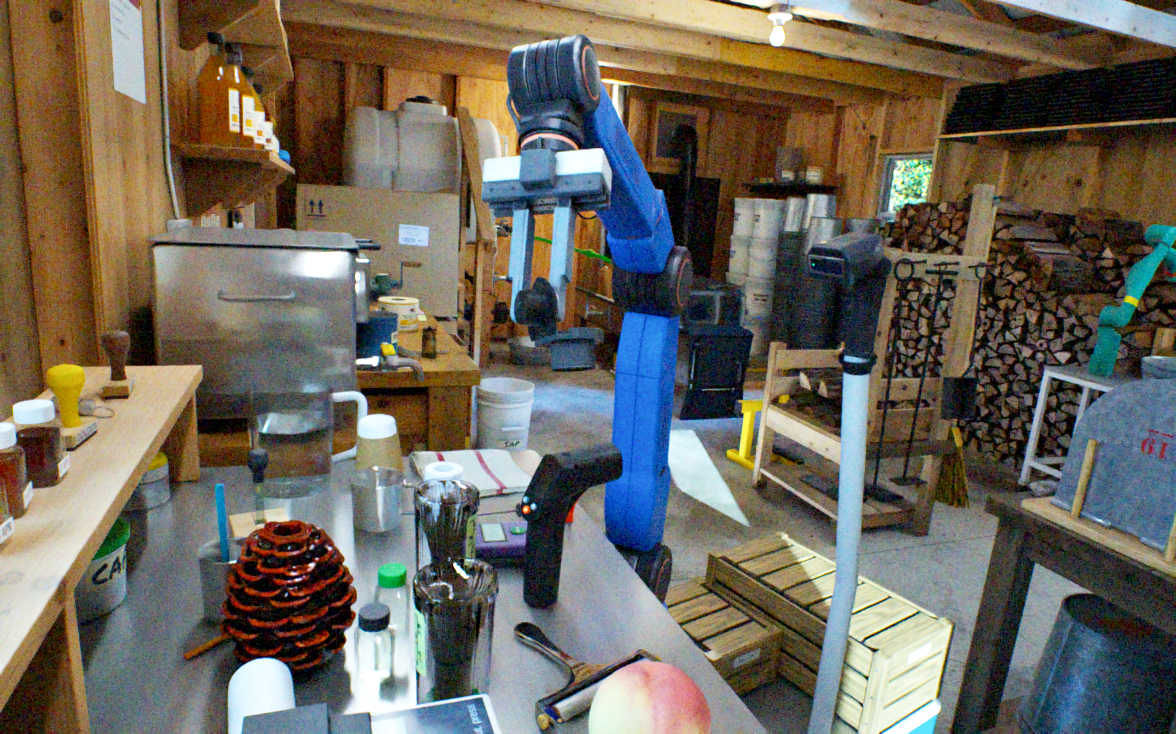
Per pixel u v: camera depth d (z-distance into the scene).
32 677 0.442
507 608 0.686
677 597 1.661
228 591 0.554
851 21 3.461
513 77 0.748
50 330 0.987
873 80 5.017
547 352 5.643
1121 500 1.364
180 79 1.489
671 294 1.143
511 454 1.106
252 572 0.546
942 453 2.865
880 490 3.135
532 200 0.730
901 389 2.822
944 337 4.421
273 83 2.636
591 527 0.874
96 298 0.950
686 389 4.466
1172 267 3.285
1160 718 1.458
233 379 1.068
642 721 0.461
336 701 0.542
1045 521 1.442
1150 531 1.312
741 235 6.809
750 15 3.878
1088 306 3.589
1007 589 1.551
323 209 3.460
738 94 6.033
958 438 2.916
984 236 2.732
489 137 5.225
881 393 2.790
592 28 4.213
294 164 5.673
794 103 6.239
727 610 1.620
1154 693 1.444
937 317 4.465
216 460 1.055
